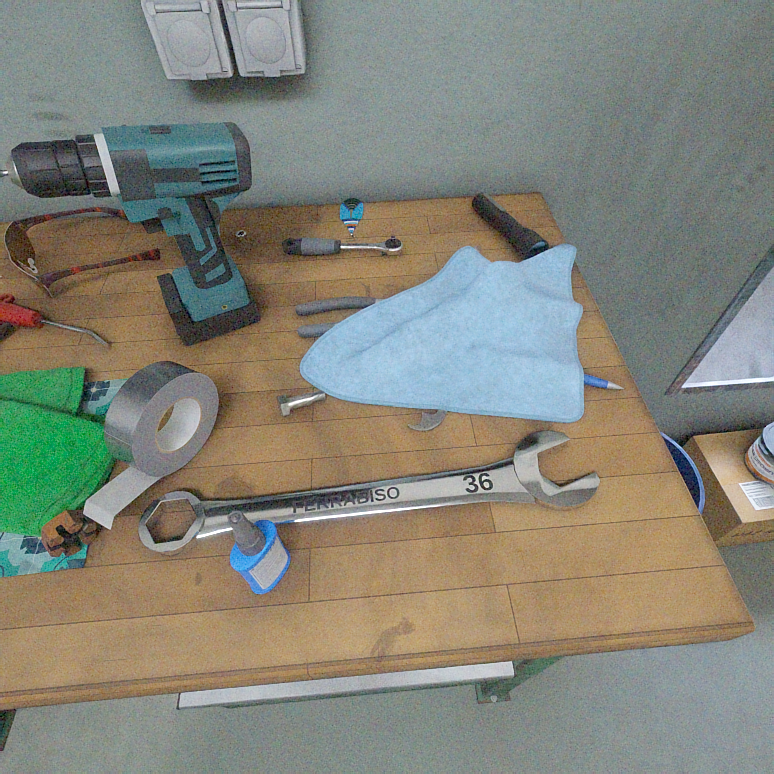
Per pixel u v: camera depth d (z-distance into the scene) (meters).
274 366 0.522
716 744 1.022
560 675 1.102
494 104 0.633
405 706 1.069
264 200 0.713
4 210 0.692
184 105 0.604
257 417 0.481
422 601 0.375
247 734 1.042
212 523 0.404
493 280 0.538
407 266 0.621
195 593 0.380
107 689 0.342
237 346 0.540
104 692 0.343
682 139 0.691
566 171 0.716
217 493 0.432
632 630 0.361
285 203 0.719
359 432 0.469
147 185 0.411
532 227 0.670
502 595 0.377
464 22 0.559
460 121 0.646
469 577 0.385
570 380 0.494
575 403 0.485
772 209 0.798
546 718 1.053
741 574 1.233
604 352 0.529
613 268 0.871
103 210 0.666
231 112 0.615
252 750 1.025
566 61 0.600
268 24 0.498
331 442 0.463
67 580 0.387
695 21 0.577
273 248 0.647
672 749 1.018
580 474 0.439
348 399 0.491
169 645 0.358
